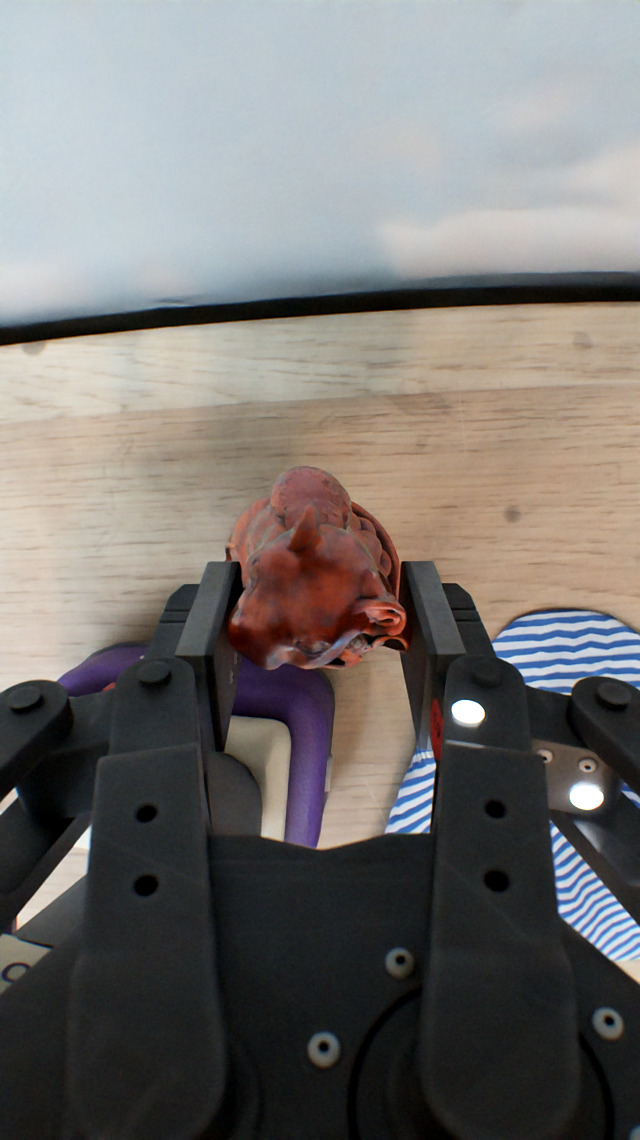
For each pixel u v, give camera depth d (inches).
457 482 9.43
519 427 9.30
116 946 1.97
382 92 4.79
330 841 10.22
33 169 5.51
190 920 2.08
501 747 3.13
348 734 9.99
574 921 9.76
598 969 2.13
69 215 6.58
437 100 4.92
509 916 2.10
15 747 3.07
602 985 2.07
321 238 7.84
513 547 9.51
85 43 3.87
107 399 9.52
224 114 4.98
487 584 9.60
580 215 7.30
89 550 9.82
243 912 2.35
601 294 10.55
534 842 2.39
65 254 7.65
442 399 9.30
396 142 5.60
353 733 9.98
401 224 7.51
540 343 9.14
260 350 9.33
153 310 10.35
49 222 6.69
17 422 9.63
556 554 9.50
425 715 4.18
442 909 2.13
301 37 4.06
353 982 2.11
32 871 3.25
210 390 9.44
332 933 2.28
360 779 10.07
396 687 9.86
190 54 4.15
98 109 4.70
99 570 9.85
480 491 9.44
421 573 4.90
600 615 9.51
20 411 9.60
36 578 9.91
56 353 9.47
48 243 7.25
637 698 3.47
